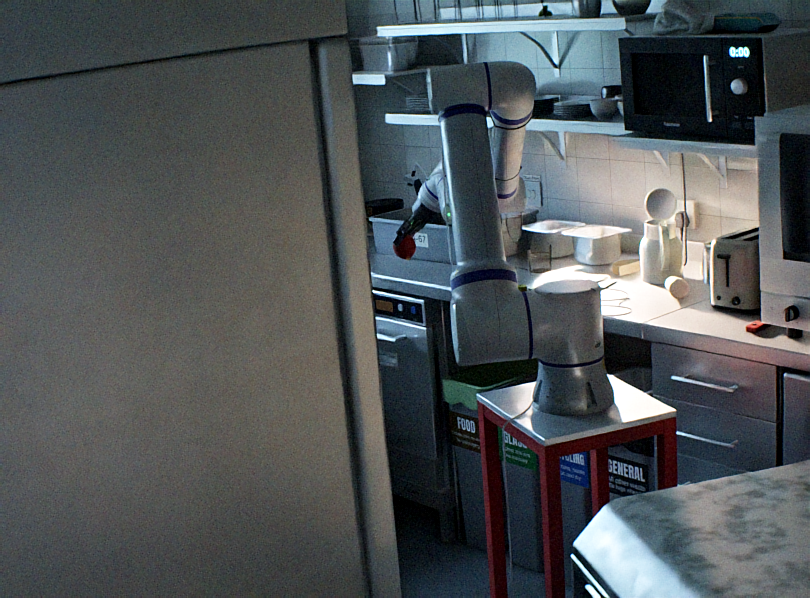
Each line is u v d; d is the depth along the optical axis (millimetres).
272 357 1571
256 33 1493
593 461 3416
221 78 1473
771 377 3175
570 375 3055
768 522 2012
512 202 3735
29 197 1348
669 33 3608
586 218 4439
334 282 1629
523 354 3059
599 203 4376
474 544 4337
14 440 1374
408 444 4417
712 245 3488
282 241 1557
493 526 3344
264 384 1569
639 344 4376
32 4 1317
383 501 1712
